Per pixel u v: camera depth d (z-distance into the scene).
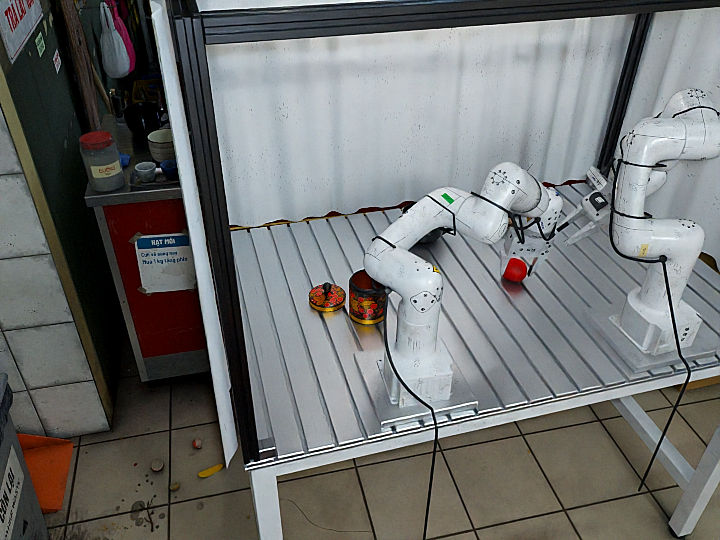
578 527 1.928
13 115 1.604
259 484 1.204
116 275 2.011
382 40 1.609
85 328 2.037
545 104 1.854
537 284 1.597
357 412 1.261
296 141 1.700
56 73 2.104
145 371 2.265
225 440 1.115
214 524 1.922
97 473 2.067
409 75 1.701
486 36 1.680
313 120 1.678
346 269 1.641
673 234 1.254
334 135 1.731
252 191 1.742
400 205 2.114
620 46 1.823
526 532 1.912
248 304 1.519
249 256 1.684
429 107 1.758
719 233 1.668
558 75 1.812
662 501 2.005
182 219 1.955
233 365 1.000
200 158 0.789
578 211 1.549
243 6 1.478
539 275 1.629
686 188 1.738
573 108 1.881
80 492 2.010
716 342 1.427
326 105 1.683
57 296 1.853
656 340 1.341
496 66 1.745
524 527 1.925
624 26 1.789
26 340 1.916
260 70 1.573
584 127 1.949
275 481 1.212
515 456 2.137
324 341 1.415
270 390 1.293
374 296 1.412
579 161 2.018
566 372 1.351
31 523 1.709
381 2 0.762
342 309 1.526
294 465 1.201
